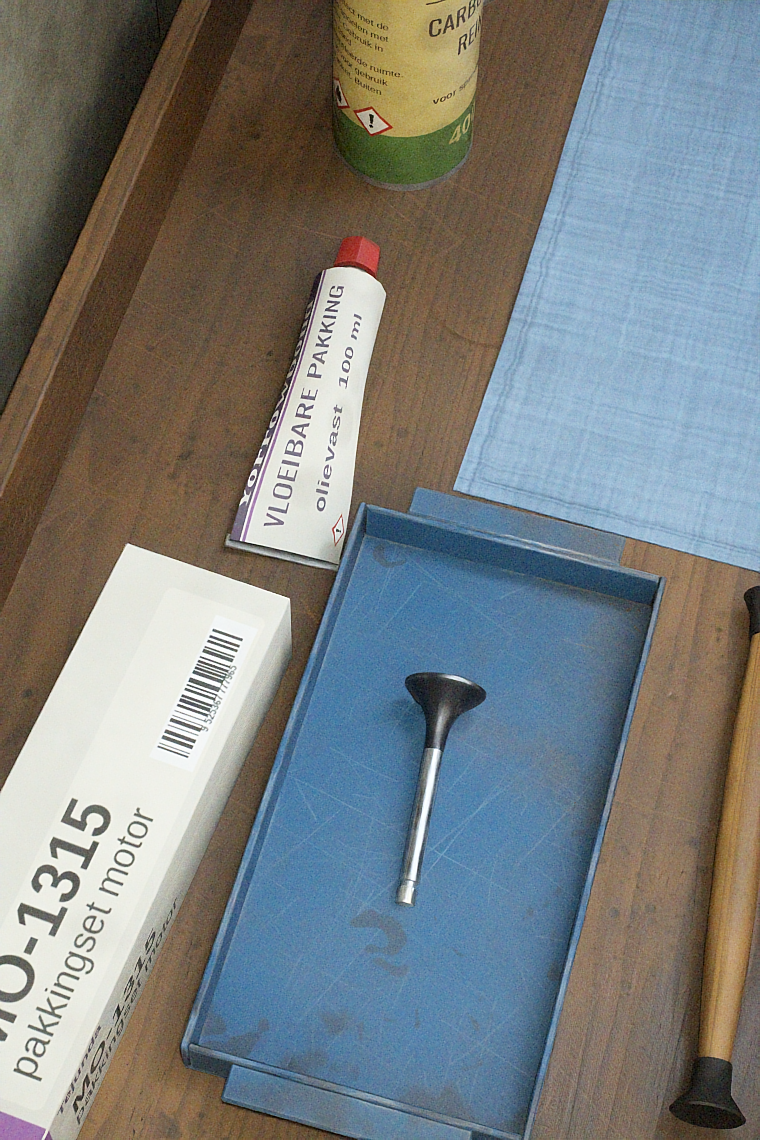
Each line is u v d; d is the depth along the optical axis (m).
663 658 0.904
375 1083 0.812
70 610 0.910
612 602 0.913
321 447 0.933
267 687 0.871
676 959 0.840
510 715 0.886
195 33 0.988
